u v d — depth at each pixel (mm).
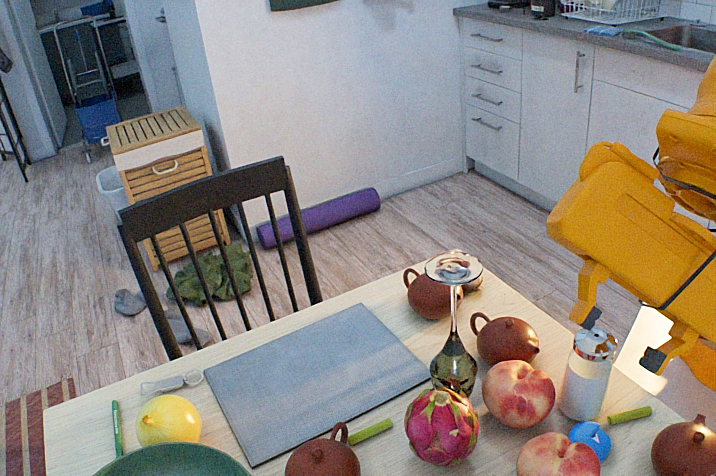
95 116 3676
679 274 382
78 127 4612
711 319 385
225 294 2193
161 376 828
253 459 676
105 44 5292
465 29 2532
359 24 2323
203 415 754
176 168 2278
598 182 377
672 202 380
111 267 2512
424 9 2438
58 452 705
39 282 2460
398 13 2386
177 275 2338
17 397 1798
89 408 776
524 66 2273
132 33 3935
